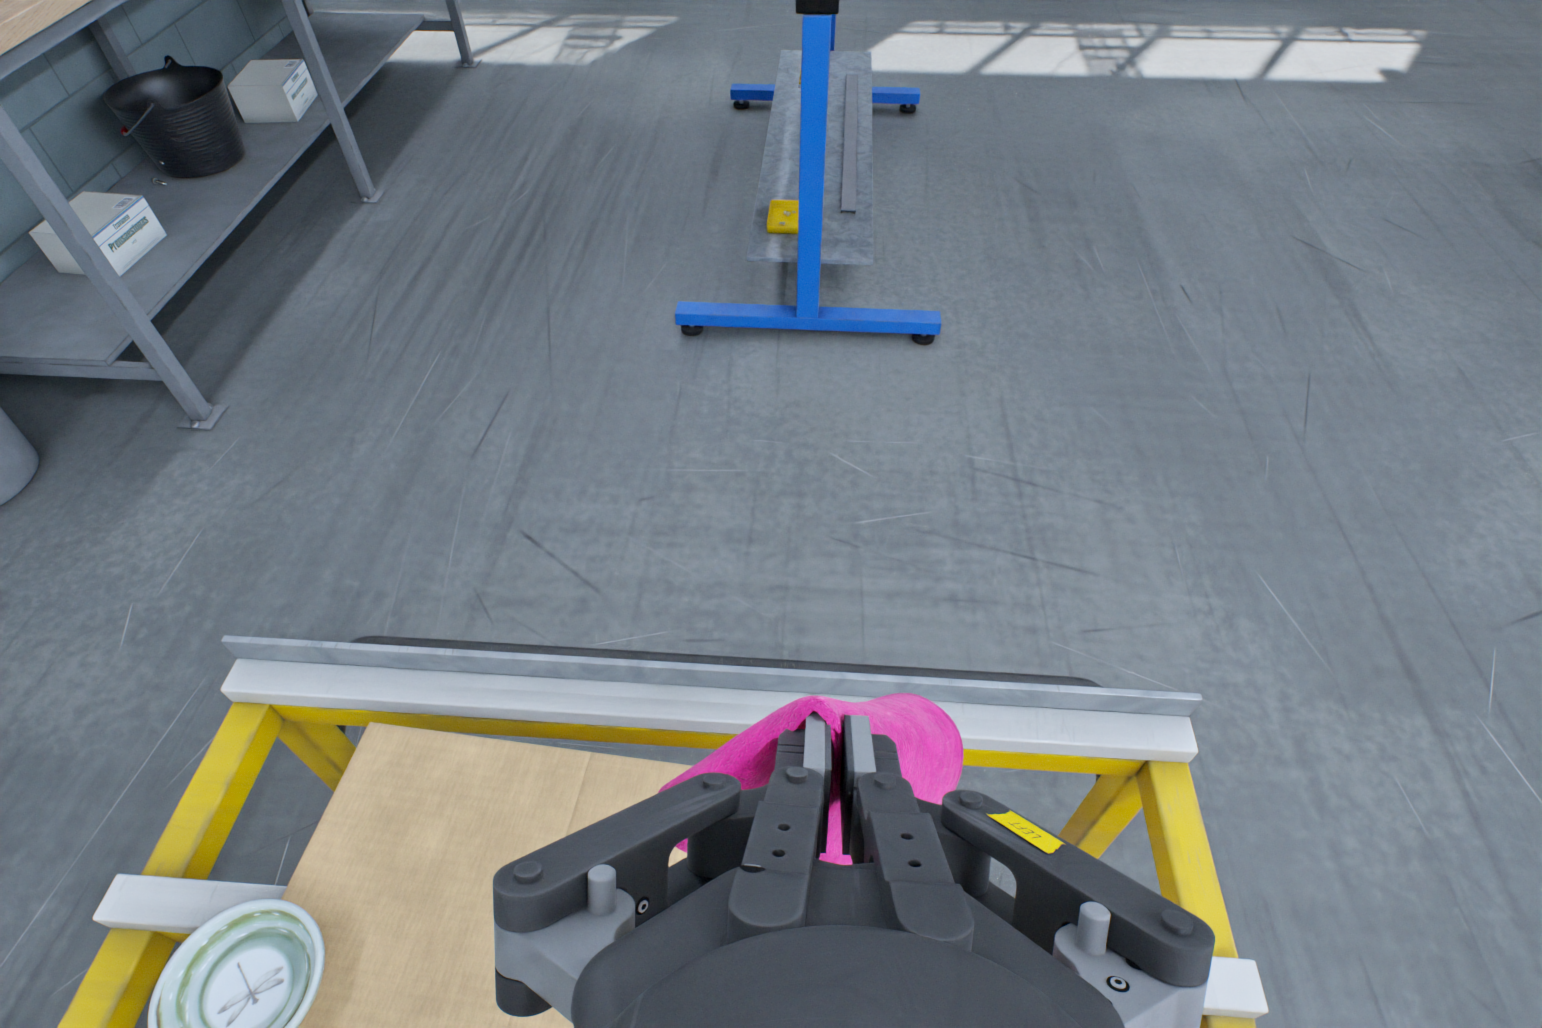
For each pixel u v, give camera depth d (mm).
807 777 190
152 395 2255
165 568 1875
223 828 619
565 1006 138
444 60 3681
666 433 2143
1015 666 1696
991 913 147
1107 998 136
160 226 2395
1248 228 2746
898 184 2950
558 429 2156
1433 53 3642
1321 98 3365
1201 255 2647
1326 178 2953
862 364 2314
